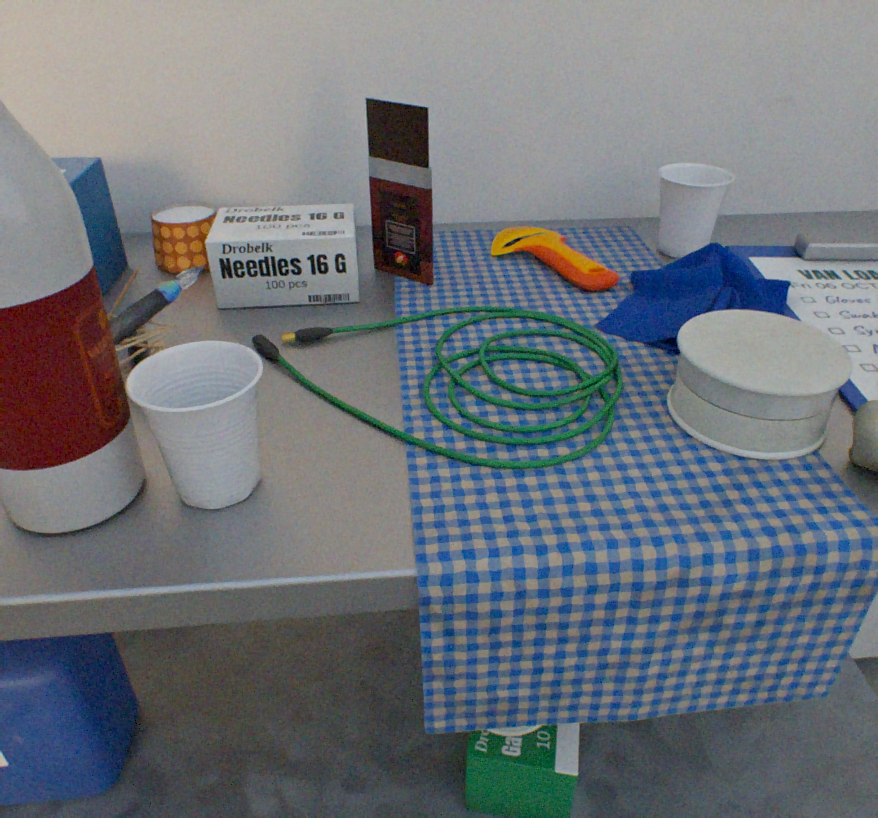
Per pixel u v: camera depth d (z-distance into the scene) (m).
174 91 0.699
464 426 0.478
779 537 0.393
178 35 0.674
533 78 0.725
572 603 0.389
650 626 0.404
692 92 0.748
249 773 0.810
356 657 0.936
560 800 0.737
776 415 0.434
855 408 0.493
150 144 0.723
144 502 0.416
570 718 0.449
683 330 0.480
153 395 0.404
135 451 0.412
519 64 0.717
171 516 0.407
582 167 0.779
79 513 0.389
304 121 0.726
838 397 0.510
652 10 0.702
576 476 0.436
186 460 0.387
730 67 0.738
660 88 0.742
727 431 0.450
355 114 0.727
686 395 0.468
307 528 0.399
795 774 0.812
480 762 0.724
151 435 0.469
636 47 0.719
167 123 0.714
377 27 0.686
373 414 0.490
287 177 0.754
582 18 0.700
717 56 0.731
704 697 0.449
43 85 0.685
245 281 0.605
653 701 0.445
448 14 0.686
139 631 0.968
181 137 0.722
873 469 0.435
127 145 0.721
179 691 0.894
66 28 0.662
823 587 0.402
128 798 0.786
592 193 0.796
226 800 0.785
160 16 0.664
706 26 0.715
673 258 0.713
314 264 0.604
